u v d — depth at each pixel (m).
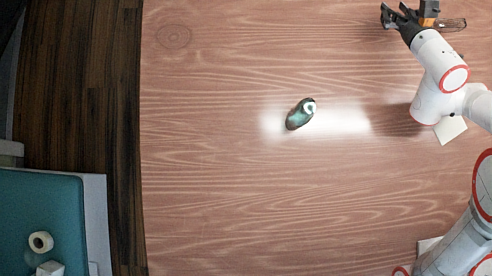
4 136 1.606
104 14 1.830
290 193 0.959
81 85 1.729
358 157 1.004
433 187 1.007
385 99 1.053
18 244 1.095
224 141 0.972
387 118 1.040
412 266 0.752
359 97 1.045
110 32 1.812
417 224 0.975
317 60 1.056
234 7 1.065
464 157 1.040
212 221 0.916
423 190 1.001
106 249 1.444
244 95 1.008
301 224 0.941
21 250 1.092
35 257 1.092
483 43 1.143
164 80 0.990
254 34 1.052
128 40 1.814
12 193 1.140
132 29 1.830
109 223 1.586
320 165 0.986
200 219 0.914
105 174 1.568
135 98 1.750
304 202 0.957
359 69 1.065
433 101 0.852
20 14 1.609
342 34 1.085
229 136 0.976
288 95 1.022
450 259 0.626
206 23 1.043
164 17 1.033
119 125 1.709
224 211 0.927
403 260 0.944
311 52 1.060
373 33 1.098
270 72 1.032
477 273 0.739
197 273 0.875
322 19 1.088
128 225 1.598
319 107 1.025
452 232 0.630
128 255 1.560
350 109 1.034
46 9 1.795
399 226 0.968
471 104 0.834
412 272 0.734
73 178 1.202
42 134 1.642
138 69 1.786
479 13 1.170
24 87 1.682
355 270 0.924
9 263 1.065
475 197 0.549
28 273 1.072
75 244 1.135
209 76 1.008
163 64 1.000
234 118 0.990
